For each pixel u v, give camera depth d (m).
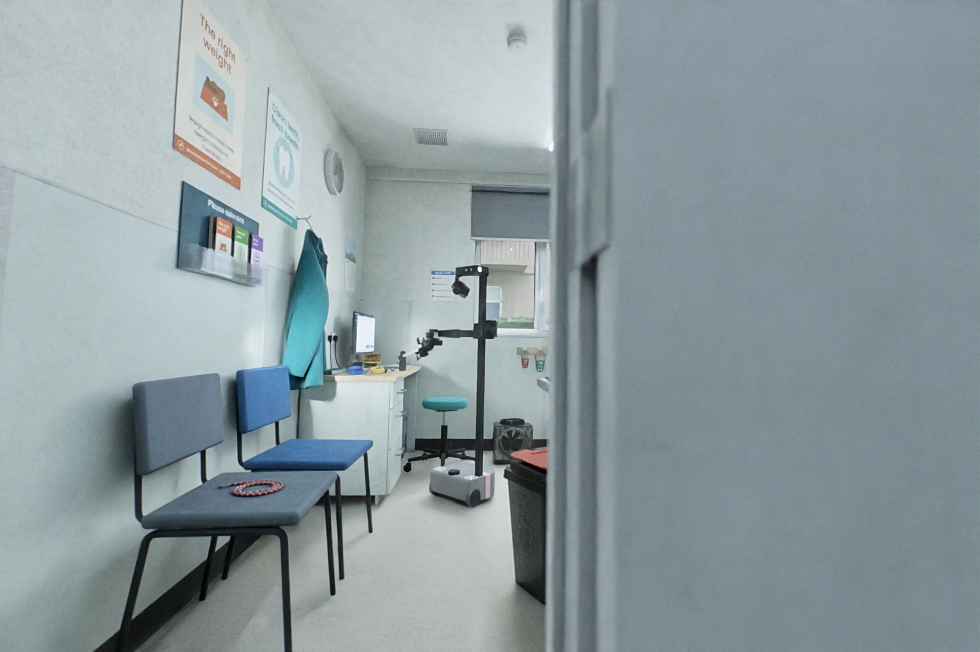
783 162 0.246
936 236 0.244
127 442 1.302
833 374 0.238
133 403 1.245
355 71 2.608
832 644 0.229
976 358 0.239
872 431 0.236
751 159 0.246
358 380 2.592
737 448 0.235
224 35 1.743
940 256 0.243
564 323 0.379
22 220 0.986
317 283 2.426
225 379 1.810
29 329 1.007
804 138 0.247
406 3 2.076
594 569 0.323
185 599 1.583
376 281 3.963
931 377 0.238
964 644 0.229
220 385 1.653
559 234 0.384
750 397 0.237
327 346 3.068
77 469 1.138
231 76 1.798
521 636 1.442
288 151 2.357
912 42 0.251
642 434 0.236
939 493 0.234
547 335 4.042
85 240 1.146
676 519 0.233
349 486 2.557
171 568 1.507
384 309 3.950
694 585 0.230
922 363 0.239
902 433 0.236
